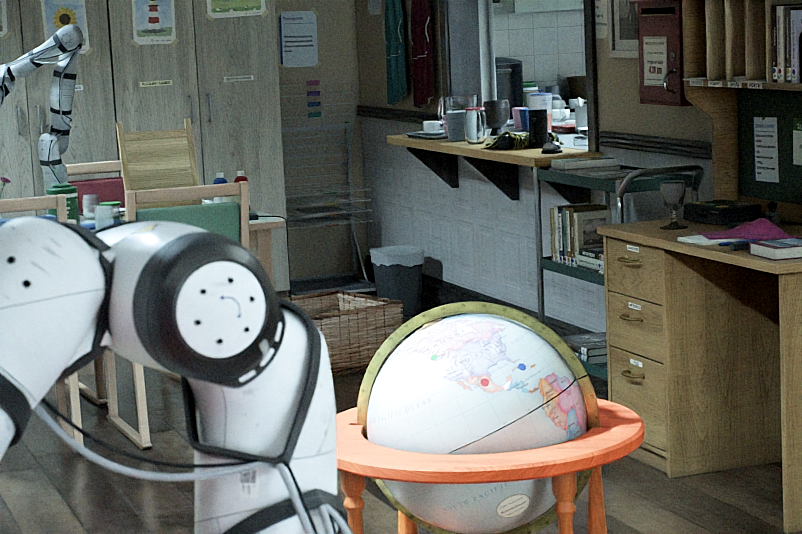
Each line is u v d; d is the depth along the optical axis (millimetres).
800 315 4924
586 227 6603
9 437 1250
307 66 9651
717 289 5598
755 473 5630
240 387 1303
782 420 4961
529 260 7823
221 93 8969
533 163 6957
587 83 7080
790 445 4962
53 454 6320
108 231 1359
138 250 1288
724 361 5637
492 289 8251
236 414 1340
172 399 7134
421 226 9054
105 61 8751
